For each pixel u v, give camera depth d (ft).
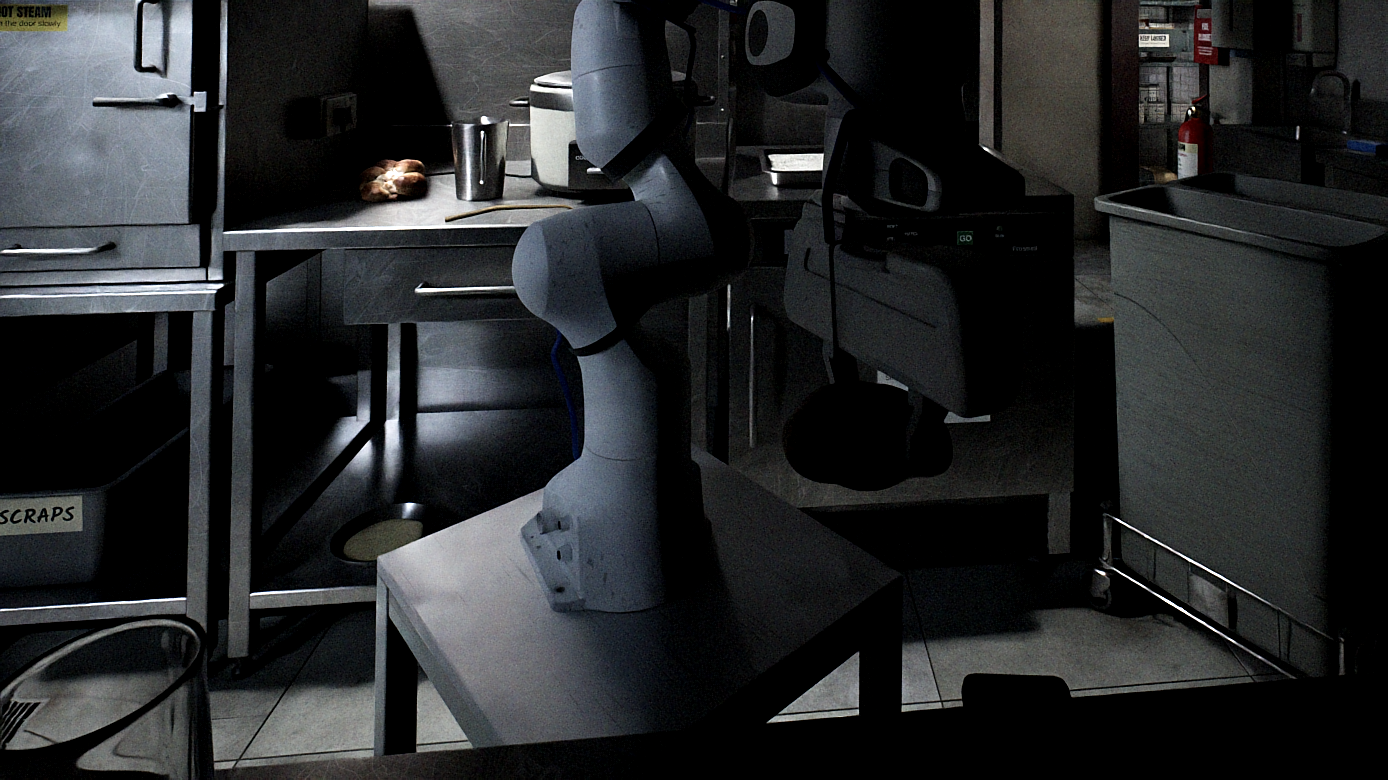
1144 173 16.974
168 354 7.175
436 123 7.610
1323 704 1.639
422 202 5.916
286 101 5.962
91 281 5.181
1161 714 1.614
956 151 1.562
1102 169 15.481
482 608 2.694
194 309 5.095
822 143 8.152
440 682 2.531
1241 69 11.335
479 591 2.773
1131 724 1.591
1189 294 5.250
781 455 5.603
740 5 8.088
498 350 7.633
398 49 7.586
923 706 4.968
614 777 1.475
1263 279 4.893
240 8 5.413
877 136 1.586
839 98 1.661
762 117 8.095
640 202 2.918
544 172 6.113
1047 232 5.835
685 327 7.813
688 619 2.650
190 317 7.363
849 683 5.136
